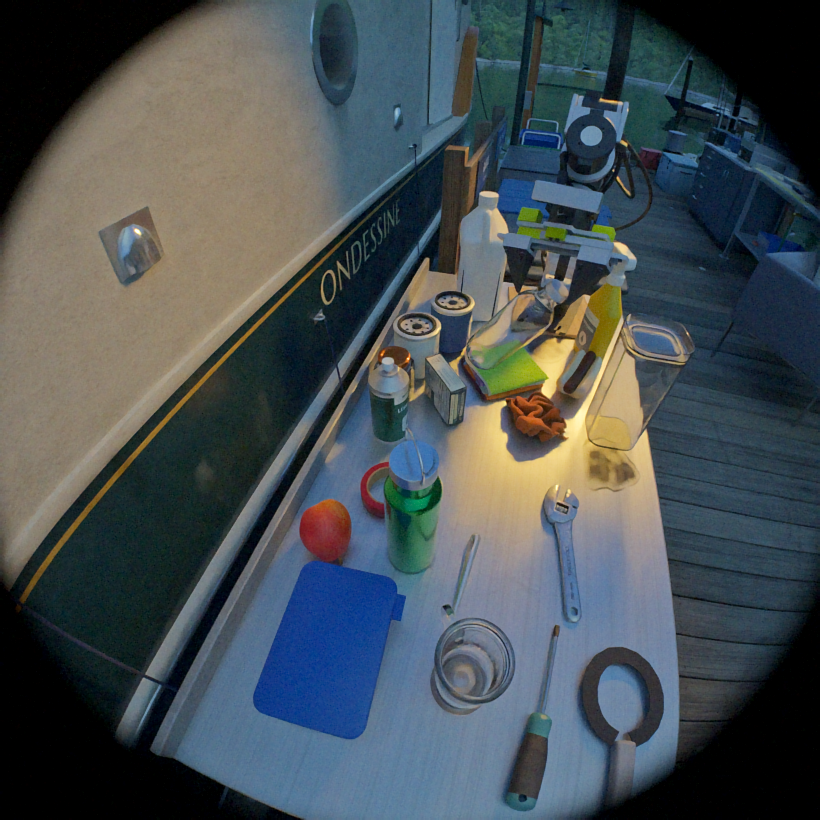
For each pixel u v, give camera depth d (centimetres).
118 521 73.1
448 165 106.5
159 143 64.2
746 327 209.1
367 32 127.6
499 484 64.4
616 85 596.5
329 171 128.3
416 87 193.0
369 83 140.3
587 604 50.6
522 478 65.3
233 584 120.6
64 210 50.8
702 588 134.3
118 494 72.2
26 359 50.4
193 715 39.9
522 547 56.6
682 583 136.1
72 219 52.6
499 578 53.3
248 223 95.0
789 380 223.8
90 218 55.6
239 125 82.8
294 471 149.9
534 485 64.4
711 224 385.0
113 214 59.5
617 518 60.0
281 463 133.4
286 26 86.6
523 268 59.3
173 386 80.1
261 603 50.1
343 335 170.5
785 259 188.9
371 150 157.5
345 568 47.1
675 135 551.3
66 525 61.2
